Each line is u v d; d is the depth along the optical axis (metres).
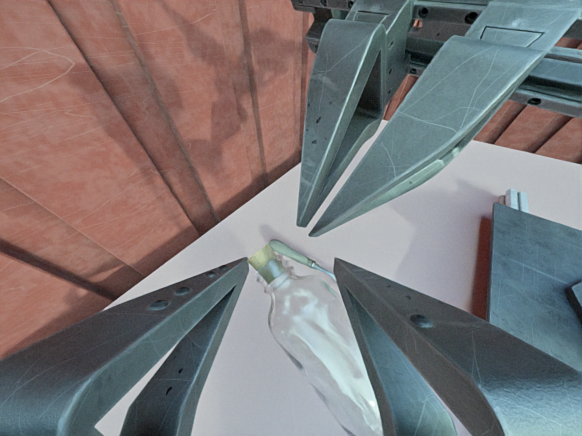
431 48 0.077
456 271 0.312
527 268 0.275
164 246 0.392
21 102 0.185
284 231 0.373
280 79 0.437
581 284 0.250
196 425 0.197
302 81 0.521
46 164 0.216
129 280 0.383
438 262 0.323
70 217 0.253
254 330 0.256
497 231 0.322
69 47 0.193
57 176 0.227
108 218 0.289
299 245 0.350
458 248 0.342
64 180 0.233
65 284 0.283
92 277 0.325
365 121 0.093
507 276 0.267
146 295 0.056
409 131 0.054
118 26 0.224
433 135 0.051
